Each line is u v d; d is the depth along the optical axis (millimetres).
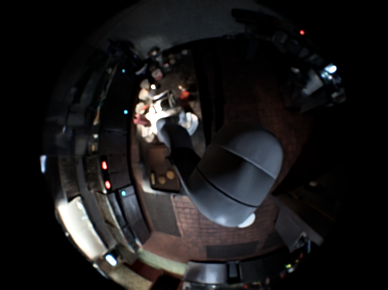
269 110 1388
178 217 1701
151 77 874
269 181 57
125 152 1797
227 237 1456
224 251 1427
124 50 979
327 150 897
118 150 1593
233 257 1352
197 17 817
